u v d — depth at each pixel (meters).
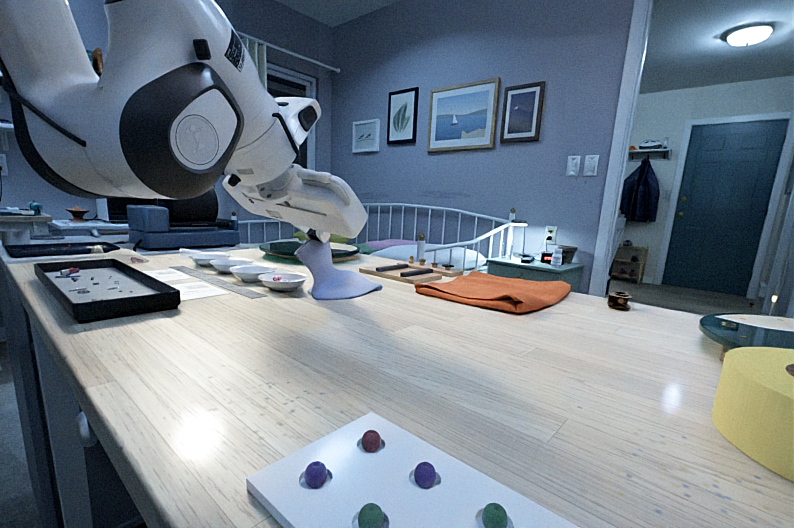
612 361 0.388
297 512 0.174
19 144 0.324
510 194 2.583
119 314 0.442
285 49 3.077
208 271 0.731
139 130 0.274
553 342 0.435
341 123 3.593
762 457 0.235
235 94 0.345
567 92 2.274
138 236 0.951
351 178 3.593
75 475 0.789
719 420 0.271
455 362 0.366
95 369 0.316
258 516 0.179
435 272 0.815
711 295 4.601
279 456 0.222
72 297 0.487
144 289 0.544
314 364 0.346
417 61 2.948
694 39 3.393
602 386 0.332
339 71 3.488
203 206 1.020
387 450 0.221
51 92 0.313
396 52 3.071
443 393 0.305
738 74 4.161
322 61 3.503
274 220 3.373
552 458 0.232
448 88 2.770
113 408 0.261
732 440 0.256
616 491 0.207
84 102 0.288
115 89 0.277
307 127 0.441
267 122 0.382
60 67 0.321
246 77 0.350
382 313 0.514
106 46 2.359
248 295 0.568
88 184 0.327
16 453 1.317
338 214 0.437
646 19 2.003
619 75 2.091
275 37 3.139
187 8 0.297
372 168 3.399
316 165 3.678
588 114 2.214
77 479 0.793
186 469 0.207
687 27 3.184
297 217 0.494
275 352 0.368
